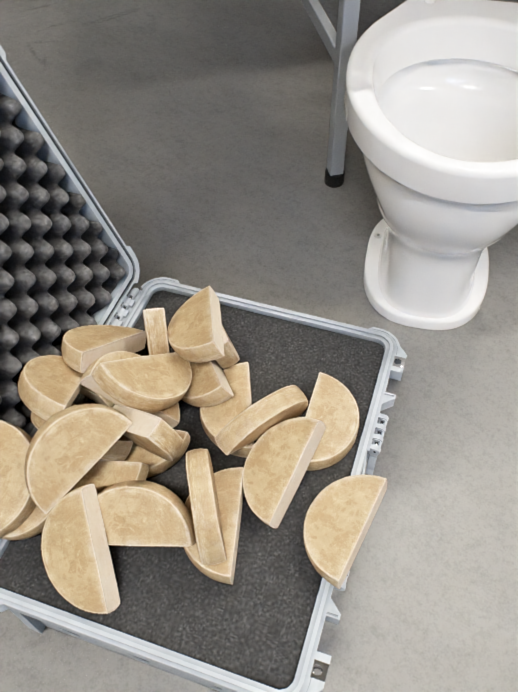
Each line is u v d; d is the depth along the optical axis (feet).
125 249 3.317
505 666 2.758
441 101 3.652
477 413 3.504
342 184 4.661
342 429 2.784
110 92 5.437
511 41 3.395
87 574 2.370
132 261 3.368
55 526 2.412
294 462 2.595
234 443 2.610
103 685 2.747
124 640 2.348
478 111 3.613
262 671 2.307
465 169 2.675
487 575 2.987
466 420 3.479
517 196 2.764
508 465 3.316
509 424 3.459
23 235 2.849
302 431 2.638
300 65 5.625
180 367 2.827
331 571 2.389
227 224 4.439
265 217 4.473
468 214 2.902
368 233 4.356
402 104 3.610
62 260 2.966
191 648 2.357
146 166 4.836
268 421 2.616
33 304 2.769
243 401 2.871
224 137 5.029
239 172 4.770
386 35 3.334
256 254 4.260
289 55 5.727
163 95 5.393
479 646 2.807
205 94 5.389
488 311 3.929
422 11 3.470
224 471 2.681
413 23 3.402
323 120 5.135
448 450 3.375
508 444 3.388
